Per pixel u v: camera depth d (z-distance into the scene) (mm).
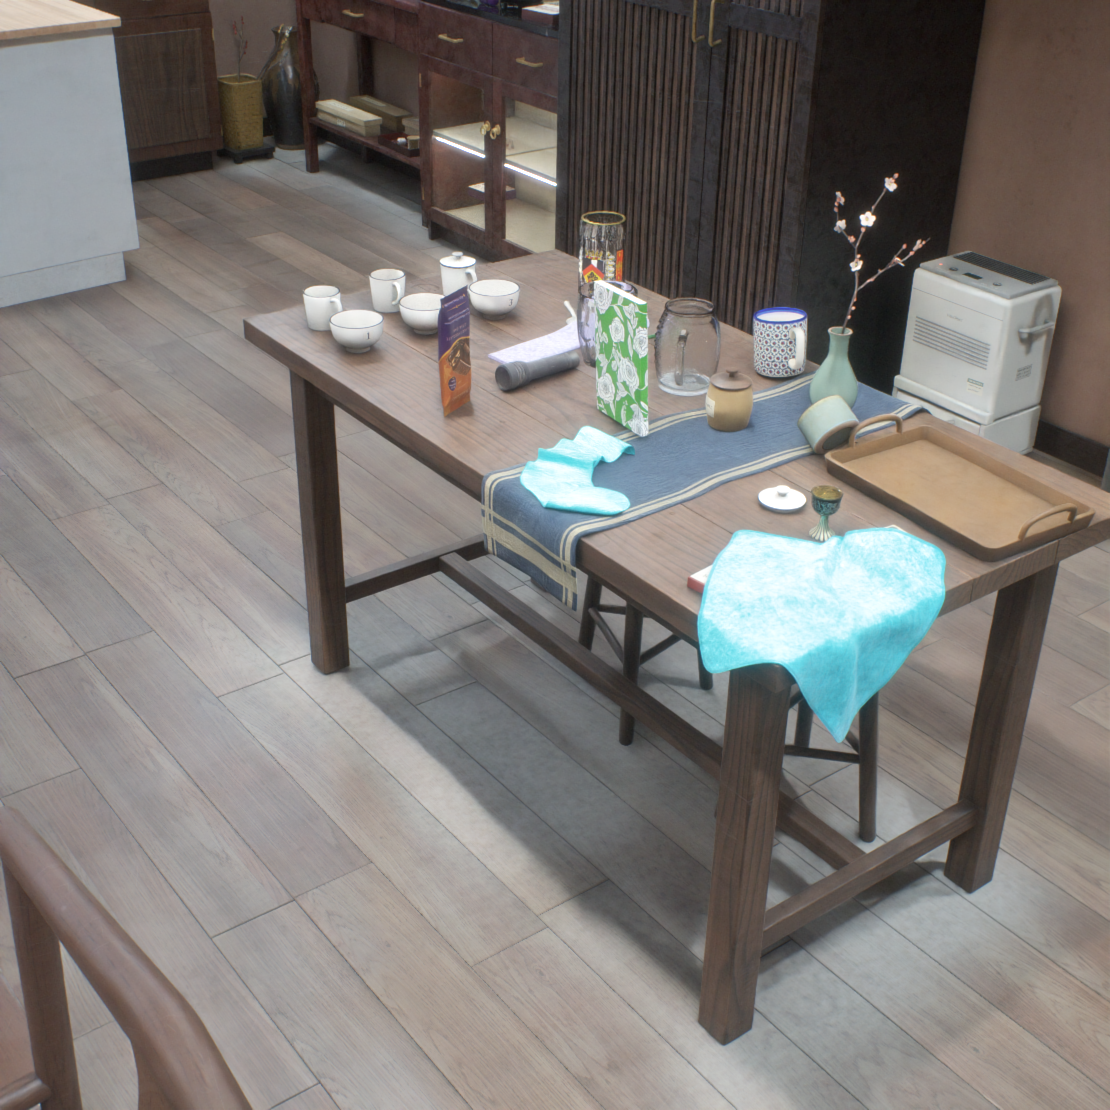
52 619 3231
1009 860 2607
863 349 4058
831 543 2021
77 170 4836
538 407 2435
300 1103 2134
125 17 5759
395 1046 2227
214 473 3848
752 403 2359
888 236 3928
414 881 2537
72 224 4897
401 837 2634
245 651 3136
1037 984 2356
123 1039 2229
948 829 2417
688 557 2017
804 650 1818
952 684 3073
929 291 3823
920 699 3025
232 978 2339
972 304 3725
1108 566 3507
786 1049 2234
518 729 2914
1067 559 3533
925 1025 2279
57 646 3140
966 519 2112
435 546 3536
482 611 3288
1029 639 2289
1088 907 2511
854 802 2738
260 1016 2272
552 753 2850
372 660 3114
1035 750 2883
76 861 2566
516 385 2478
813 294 3843
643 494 2173
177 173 6207
